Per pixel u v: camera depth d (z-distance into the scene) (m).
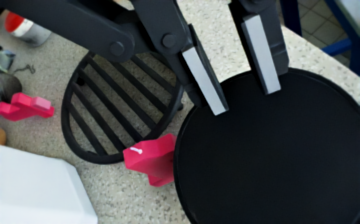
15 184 0.215
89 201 0.284
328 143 0.111
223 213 0.122
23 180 0.226
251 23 0.091
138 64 0.303
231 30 0.279
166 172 0.210
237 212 0.119
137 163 0.178
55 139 0.353
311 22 1.196
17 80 0.436
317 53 0.227
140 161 0.176
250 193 0.119
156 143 0.183
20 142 0.389
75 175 0.298
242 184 0.122
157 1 0.083
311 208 0.106
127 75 0.306
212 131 0.139
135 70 0.328
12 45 0.526
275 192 0.114
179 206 0.236
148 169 0.193
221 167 0.130
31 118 0.398
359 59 0.315
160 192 0.250
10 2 0.081
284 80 0.130
